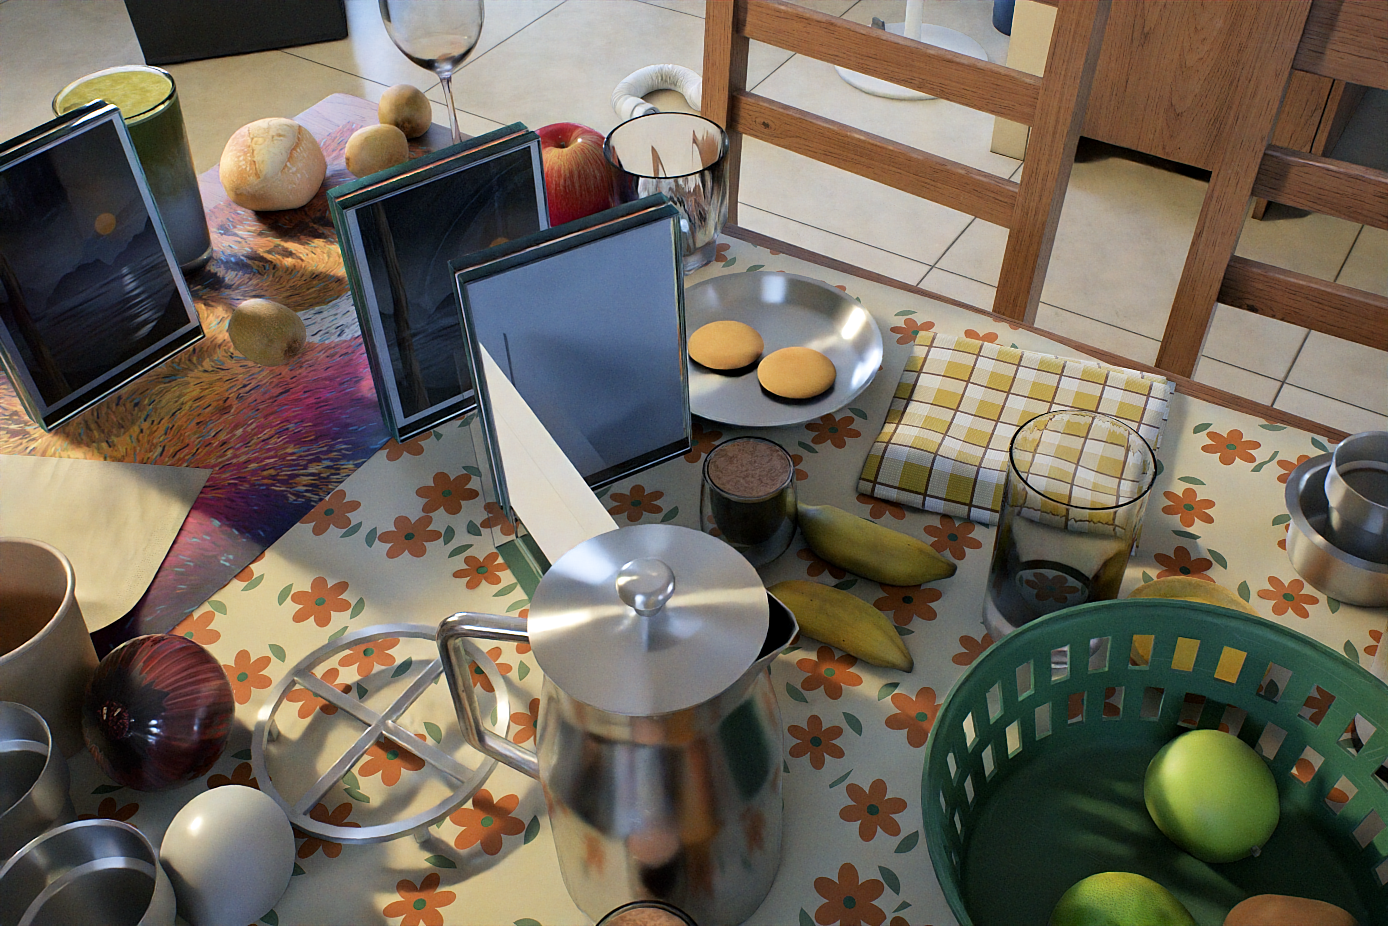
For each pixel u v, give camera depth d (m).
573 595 0.548
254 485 0.878
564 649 0.529
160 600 0.808
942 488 0.836
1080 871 0.659
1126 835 0.672
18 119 2.762
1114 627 0.674
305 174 1.092
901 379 0.929
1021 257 1.337
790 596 0.757
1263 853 0.662
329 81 2.837
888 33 1.330
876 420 0.905
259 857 0.622
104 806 0.706
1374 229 2.322
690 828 0.561
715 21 1.428
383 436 0.908
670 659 0.522
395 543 0.837
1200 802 0.627
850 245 2.339
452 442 0.903
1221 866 0.658
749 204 2.443
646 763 0.537
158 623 0.795
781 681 0.751
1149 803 0.655
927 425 0.887
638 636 0.530
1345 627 0.765
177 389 0.953
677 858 0.573
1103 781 0.695
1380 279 2.218
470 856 0.678
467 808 0.698
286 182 1.079
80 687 0.710
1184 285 1.242
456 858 0.678
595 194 1.043
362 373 0.958
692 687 0.515
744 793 0.568
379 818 0.696
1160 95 2.312
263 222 1.105
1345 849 0.653
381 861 0.678
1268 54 1.098
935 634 0.771
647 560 0.533
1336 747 0.651
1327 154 2.312
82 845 0.595
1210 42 2.207
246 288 1.039
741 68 1.467
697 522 0.842
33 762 0.658
